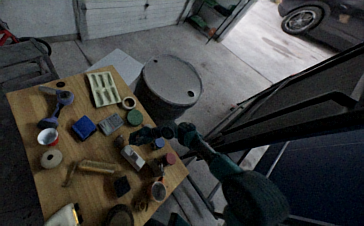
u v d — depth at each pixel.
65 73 2.077
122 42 2.799
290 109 0.855
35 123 0.849
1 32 1.589
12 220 1.238
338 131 0.658
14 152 1.455
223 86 2.839
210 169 0.513
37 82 1.337
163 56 1.521
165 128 0.685
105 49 2.566
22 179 1.366
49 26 2.117
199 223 1.521
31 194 1.328
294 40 4.961
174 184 0.855
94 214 0.703
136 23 2.925
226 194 0.457
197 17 3.681
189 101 1.273
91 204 0.718
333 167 1.094
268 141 0.862
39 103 0.915
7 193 1.305
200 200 1.629
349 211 0.846
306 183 1.084
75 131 0.854
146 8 2.777
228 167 0.476
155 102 1.269
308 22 4.835
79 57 2.308
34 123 0.847
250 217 0.401
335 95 0.724
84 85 1.066
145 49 2.866
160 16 3.186
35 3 1.845
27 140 0.796
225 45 3.789
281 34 5.033
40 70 1.779
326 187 0.997
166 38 3.285
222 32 3.580
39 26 2.052
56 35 2.271
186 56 3.094
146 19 3.004
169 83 1.334
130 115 0.974
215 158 0.510
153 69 1.384
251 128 1.226
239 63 3.459
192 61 3.048
